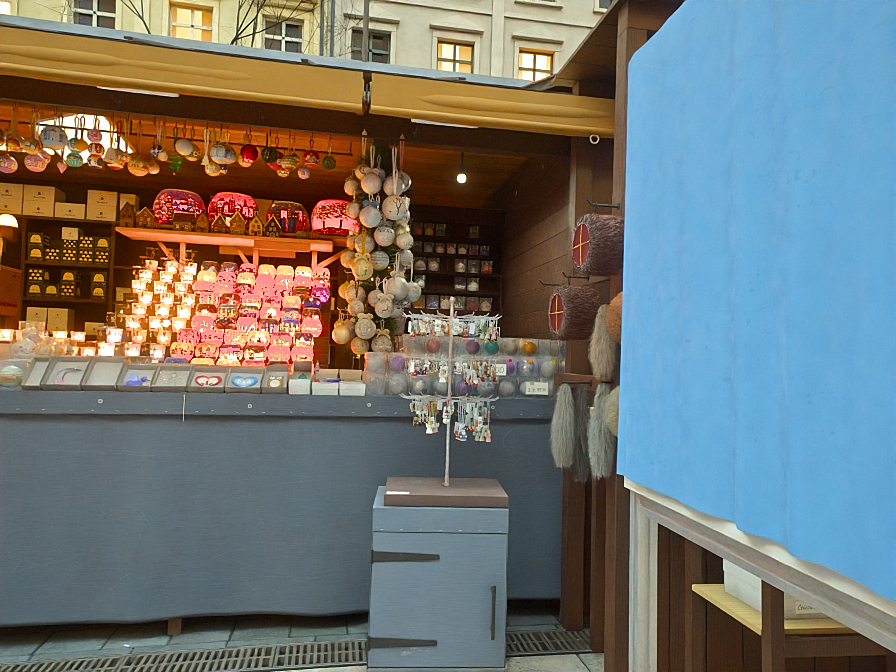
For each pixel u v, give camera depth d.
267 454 2.438
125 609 2.320
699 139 1.131
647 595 1.373
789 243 0.880
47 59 2.052
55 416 2.309
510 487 2.602
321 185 4.870
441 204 5.347
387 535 2.083
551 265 3.550
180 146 2.805
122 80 2.082
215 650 2.270
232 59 2.156
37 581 2.285
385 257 2.998
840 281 0.799
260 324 3.397
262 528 2.431
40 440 2.298
